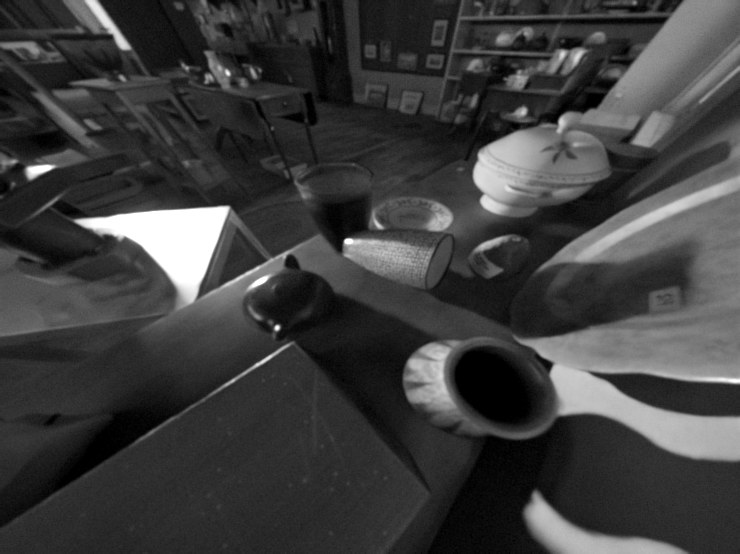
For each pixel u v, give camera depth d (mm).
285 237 1470
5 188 325
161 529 110
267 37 4030
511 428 94
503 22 2403
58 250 378
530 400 107
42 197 348
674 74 1087
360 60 3562
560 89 1374
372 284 318
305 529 110
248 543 107
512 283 319
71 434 169
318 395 151
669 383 133
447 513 168
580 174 311
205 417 142
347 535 109
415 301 298
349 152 2478
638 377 153
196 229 526
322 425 139
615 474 121
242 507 115
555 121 2005
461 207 453
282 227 1544
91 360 246
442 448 194
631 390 150
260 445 133
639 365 112
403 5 2759
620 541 100
